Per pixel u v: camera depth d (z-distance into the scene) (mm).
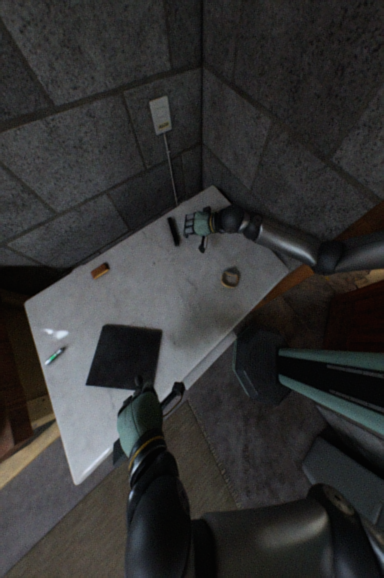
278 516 208
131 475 185
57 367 442
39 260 621
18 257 567
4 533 885
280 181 512
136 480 195
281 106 406
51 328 477
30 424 405
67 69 370
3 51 309
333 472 878
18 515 911
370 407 452
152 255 581
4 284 597
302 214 506
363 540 201
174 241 583
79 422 402
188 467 1016
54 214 551
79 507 930
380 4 236
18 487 950
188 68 522
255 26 369
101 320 492
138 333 475
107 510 932
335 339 1215
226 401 1157
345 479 816
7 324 535
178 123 618
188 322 503
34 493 945
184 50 484
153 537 135
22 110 368
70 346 462
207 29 464
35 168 445
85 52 371
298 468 1046
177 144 674
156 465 190
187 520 155
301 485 1018
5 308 558
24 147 407
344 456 894
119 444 230
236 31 406
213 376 1209
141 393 262
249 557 168
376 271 1245
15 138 388
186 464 1021
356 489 758
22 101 360
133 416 225
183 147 702
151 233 615
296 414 1151
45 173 465
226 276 567
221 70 491
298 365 806
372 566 189
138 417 225
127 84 454
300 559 180
